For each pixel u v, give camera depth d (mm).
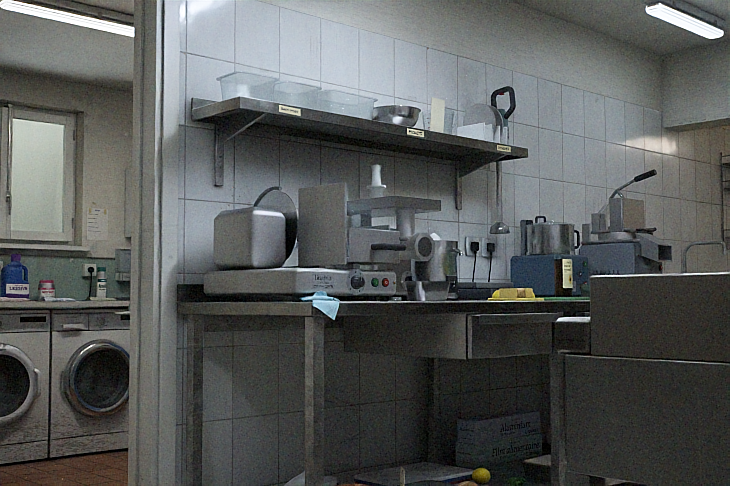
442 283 2923
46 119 5866
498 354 3022
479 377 4046
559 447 3264
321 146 3470
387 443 3637
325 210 2815
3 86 5617
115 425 5378
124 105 6180
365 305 2606
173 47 3024
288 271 2639
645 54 5180
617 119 4941
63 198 5941
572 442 1195
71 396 5160
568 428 1200
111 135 6103
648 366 1119
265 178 3279
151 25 3022
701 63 5124
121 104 6165
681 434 1084
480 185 4113
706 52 5105
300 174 3392
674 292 1098
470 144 3609
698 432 1069
